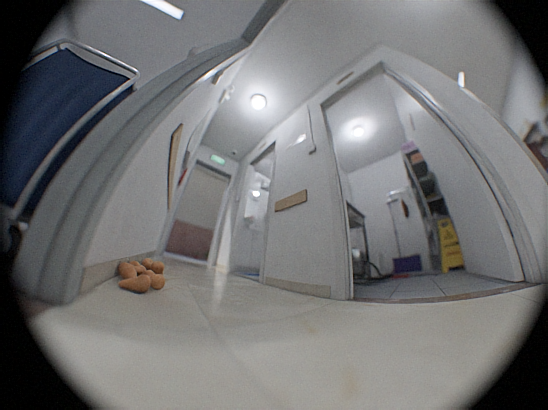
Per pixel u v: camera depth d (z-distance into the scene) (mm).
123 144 262
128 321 166
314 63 1486
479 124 346
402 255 1947
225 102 2078
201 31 1101
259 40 1267
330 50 1305
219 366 145
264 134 2685
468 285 365
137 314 207
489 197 329
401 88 911
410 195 2142
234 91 1908
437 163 903
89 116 217
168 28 972
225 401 80
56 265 95
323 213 1027
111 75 278
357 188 3203
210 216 4476
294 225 1214
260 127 2538
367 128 2278
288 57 1449
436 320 218
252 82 1783
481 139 334
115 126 243
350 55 1310
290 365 170
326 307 551
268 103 2093
